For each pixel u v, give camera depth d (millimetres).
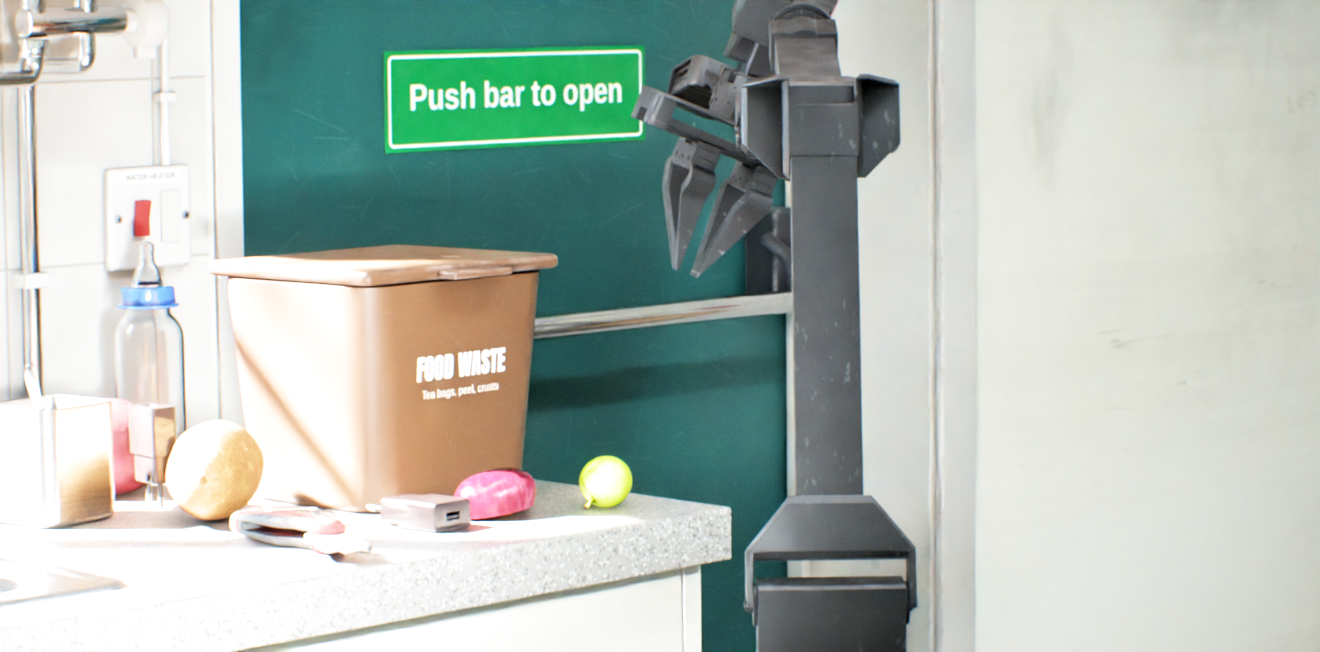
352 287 2211
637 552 2198
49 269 2560
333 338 2229
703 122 3391
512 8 3182
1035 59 3477
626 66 3300
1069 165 3533
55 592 1923
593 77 3267
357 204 3055
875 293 3422
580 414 3289
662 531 2214
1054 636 3574
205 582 1979
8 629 1829
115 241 2593
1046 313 3521
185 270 2659
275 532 2125
